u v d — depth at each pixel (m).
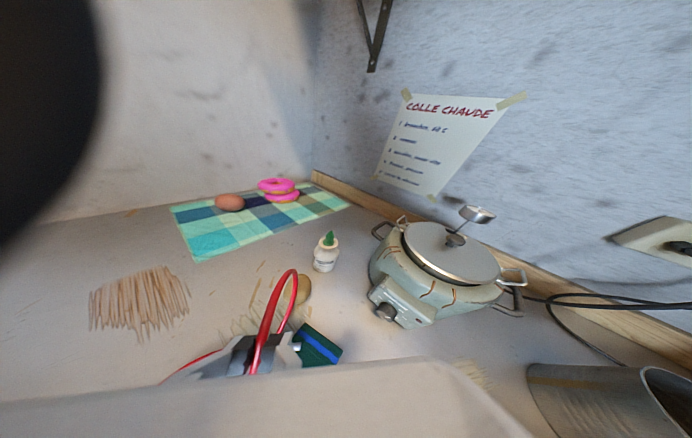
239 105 0.375
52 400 0.051
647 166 0.199
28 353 0.152
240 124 0.400
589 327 0.279
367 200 0.517
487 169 0.301
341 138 0.491
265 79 0.377
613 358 0.231
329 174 0.610
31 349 0.154
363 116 0.411
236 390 0.055
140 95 0.275
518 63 0.225
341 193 0.587
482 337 0.234
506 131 0.262
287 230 0.372
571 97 0.211
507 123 0.258
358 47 0.345
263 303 0.225
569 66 0.202
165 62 0.272
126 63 0.249
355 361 0.187
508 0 0.208
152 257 0.258
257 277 0.258
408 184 0.418
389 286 0.206
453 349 0.214
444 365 0.067
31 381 0.139
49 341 0.161
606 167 0.218
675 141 0.182
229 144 0.411
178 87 0.298
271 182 0.458
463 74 0.264
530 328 0.259
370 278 0.293
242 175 0.486
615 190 0.222
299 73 0.417
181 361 0.164
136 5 0.226
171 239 0.295
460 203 0.359
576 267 0.284
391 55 0.314
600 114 0.203
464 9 0.233
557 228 0.277
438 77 0.285
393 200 0.474
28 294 0.191
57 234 0.265
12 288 0.193
